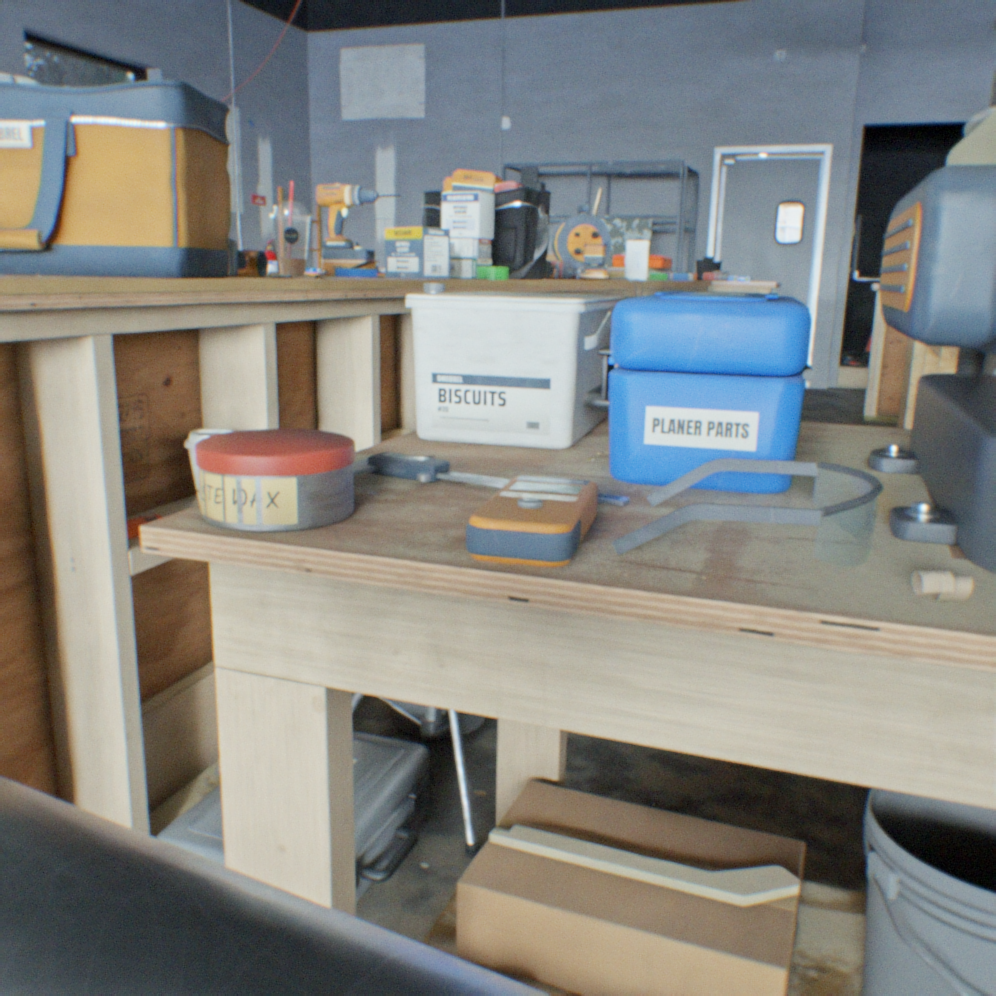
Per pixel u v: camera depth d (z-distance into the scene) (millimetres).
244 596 641
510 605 574
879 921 950
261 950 110
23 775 1412
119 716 1405
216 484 610
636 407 753
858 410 7246
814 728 527
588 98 8838
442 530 624
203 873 127
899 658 474
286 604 631
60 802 148
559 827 1165
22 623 1383
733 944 967
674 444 751
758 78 8315
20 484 1354
